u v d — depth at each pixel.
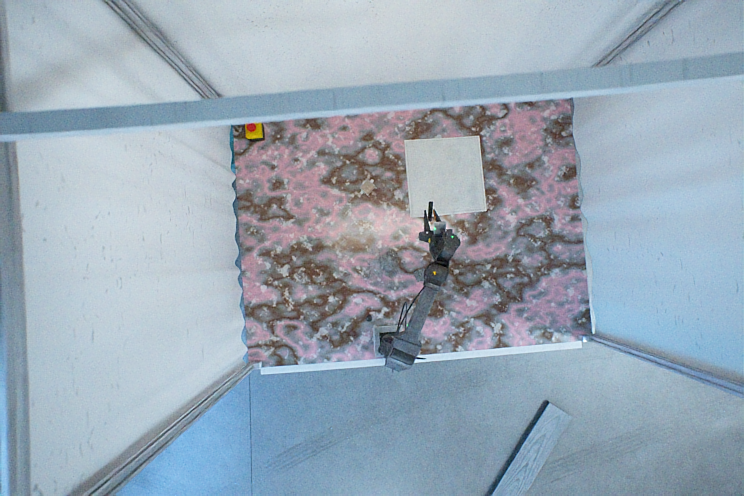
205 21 0.905
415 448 2.190
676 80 0.477
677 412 2.194
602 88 0.477
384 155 1.455
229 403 2.202
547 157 1.453
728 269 0.887
